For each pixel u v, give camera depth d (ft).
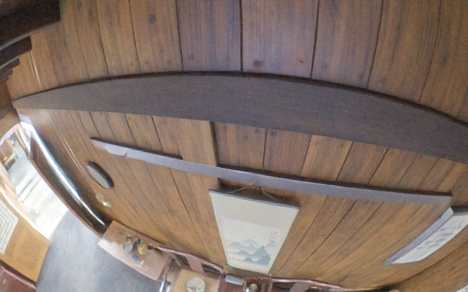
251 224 2.584
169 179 2.684
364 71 1.117
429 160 1.314
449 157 1.097
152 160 2.367
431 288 2.468
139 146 2.386
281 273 4.603
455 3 0.382
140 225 5.157
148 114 1.816
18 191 8.563
